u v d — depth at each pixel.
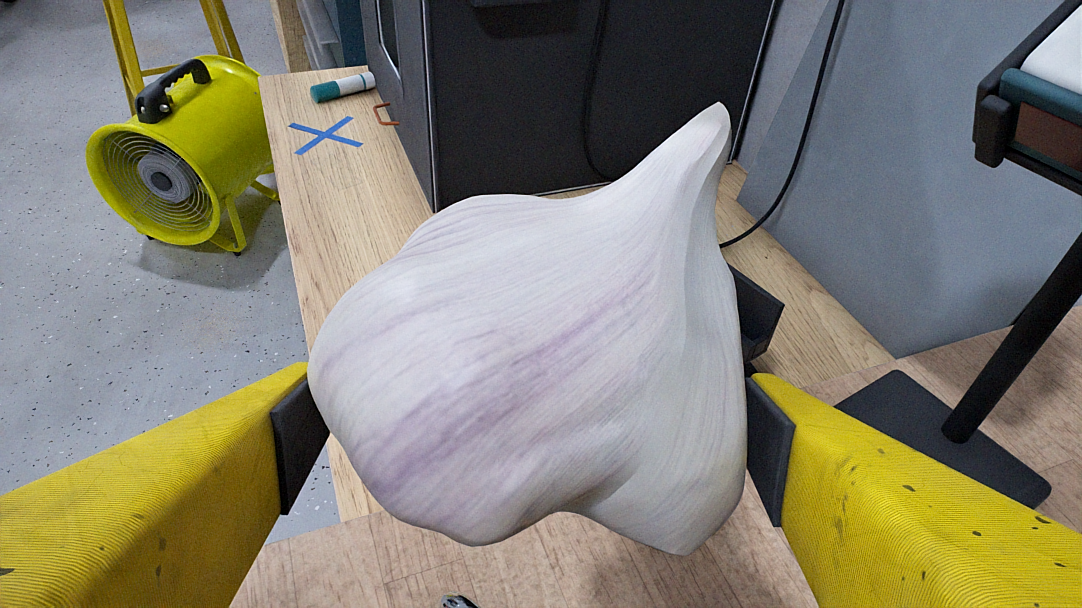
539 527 0.378
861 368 0.689
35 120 2.423
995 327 0.606
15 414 1.506
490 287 0.088
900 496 0.069
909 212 0.675
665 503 0.091
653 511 0.092
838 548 0.076
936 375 0.479
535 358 0.083
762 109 0.925
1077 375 0.486
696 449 0.089
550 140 0.831
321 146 0.944
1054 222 0.558
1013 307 0.591
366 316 0.089
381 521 0.375
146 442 0.077
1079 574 0.057
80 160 2.252
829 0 0.744
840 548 0.076
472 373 0.080
